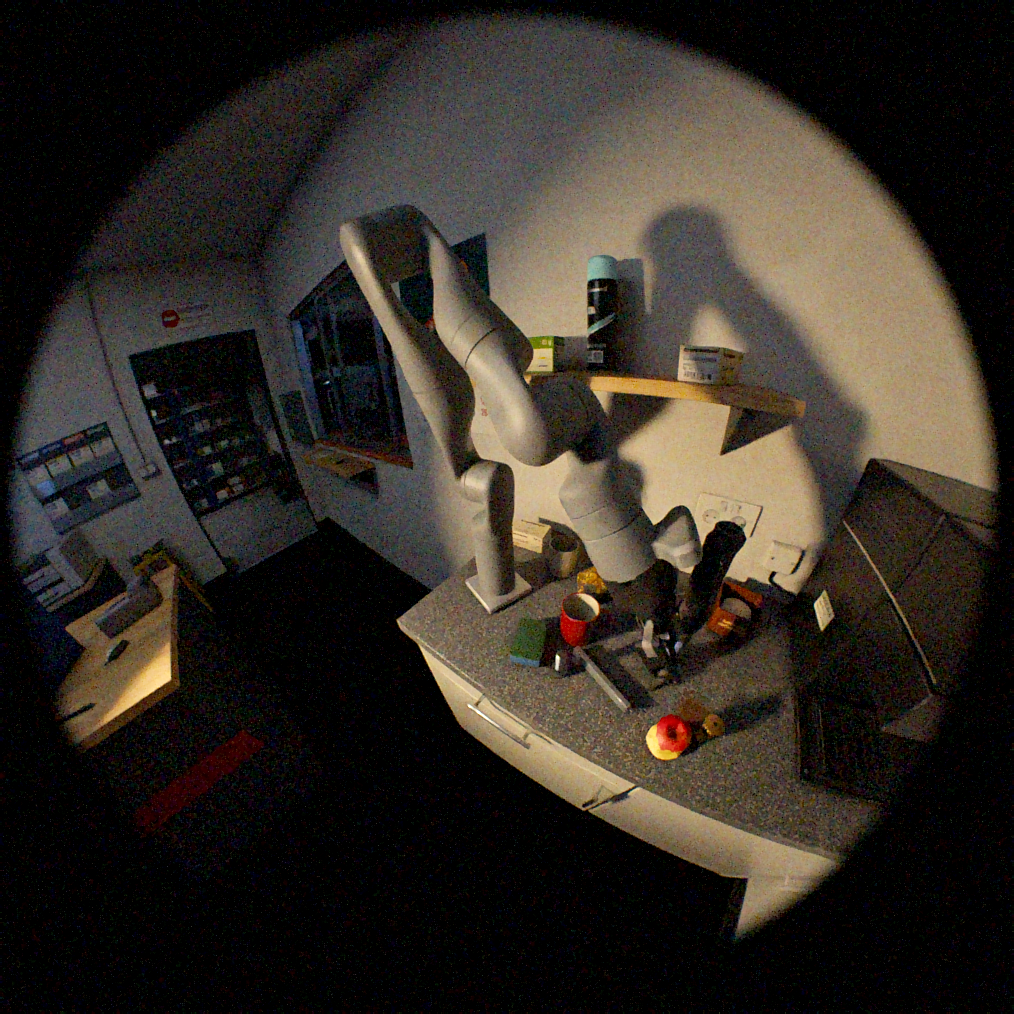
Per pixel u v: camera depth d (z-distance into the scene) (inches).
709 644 18.97
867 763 6.82
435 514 51.97
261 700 31.23
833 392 13.00
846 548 12.92
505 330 9.02
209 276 50.01
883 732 7.61
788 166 7.86
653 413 22.63
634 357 21.46
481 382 9.70
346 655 55.64
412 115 18.46
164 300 42.75
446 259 9.55
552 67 10.62
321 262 40.93
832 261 9.41
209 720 17.48
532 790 32.66
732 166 9.93
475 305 9.01
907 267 6.28
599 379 17.18
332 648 57.08
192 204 26.92
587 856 23.41
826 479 15.37
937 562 5.44
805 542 17.96
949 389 7.05
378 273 9.94
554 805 30.36
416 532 60.37
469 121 16.70
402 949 13.05
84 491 36.93
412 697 47.62
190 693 16.15
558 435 8.66
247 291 60.71
